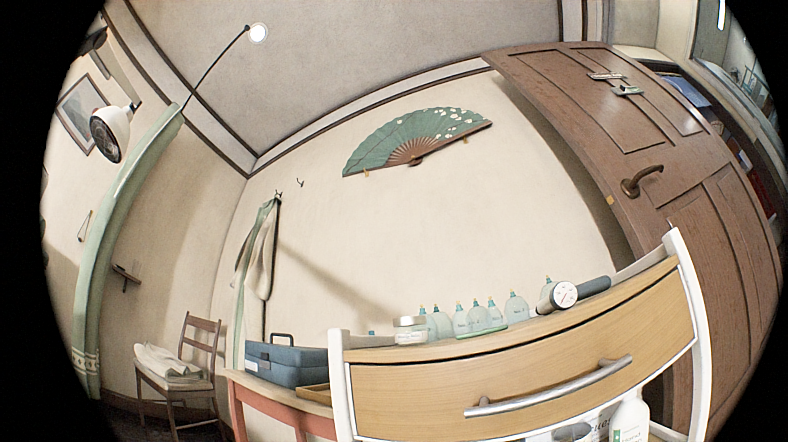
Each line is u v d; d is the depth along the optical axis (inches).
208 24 25.60
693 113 11.82
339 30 44.17
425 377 7.07
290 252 37.88
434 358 7.42
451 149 36.74
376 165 40.55
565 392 4.04
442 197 32.18
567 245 22.11
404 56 54.65
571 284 9.42
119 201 13.52
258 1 28.13
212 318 37.84
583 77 24.48
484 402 5.31
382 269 29.42
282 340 28.28
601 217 21.67
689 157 11.06
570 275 20.29
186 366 16.90
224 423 19.37
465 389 6.33
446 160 35.77
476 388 6.23
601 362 4.65
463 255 26.56
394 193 35.90
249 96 53.37
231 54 38.33
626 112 18.33
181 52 27.01
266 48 41.92
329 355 8.58
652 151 14.74
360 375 7.81
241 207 58.74
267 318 31.65
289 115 64.68
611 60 24.89
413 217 32.13
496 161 32.16
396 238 31.26
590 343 5.42
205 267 43.10
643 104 17.39
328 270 32.49
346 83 59.63
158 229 29.26
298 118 66.70
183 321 29.44
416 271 27.62
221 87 46.00
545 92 24.79
